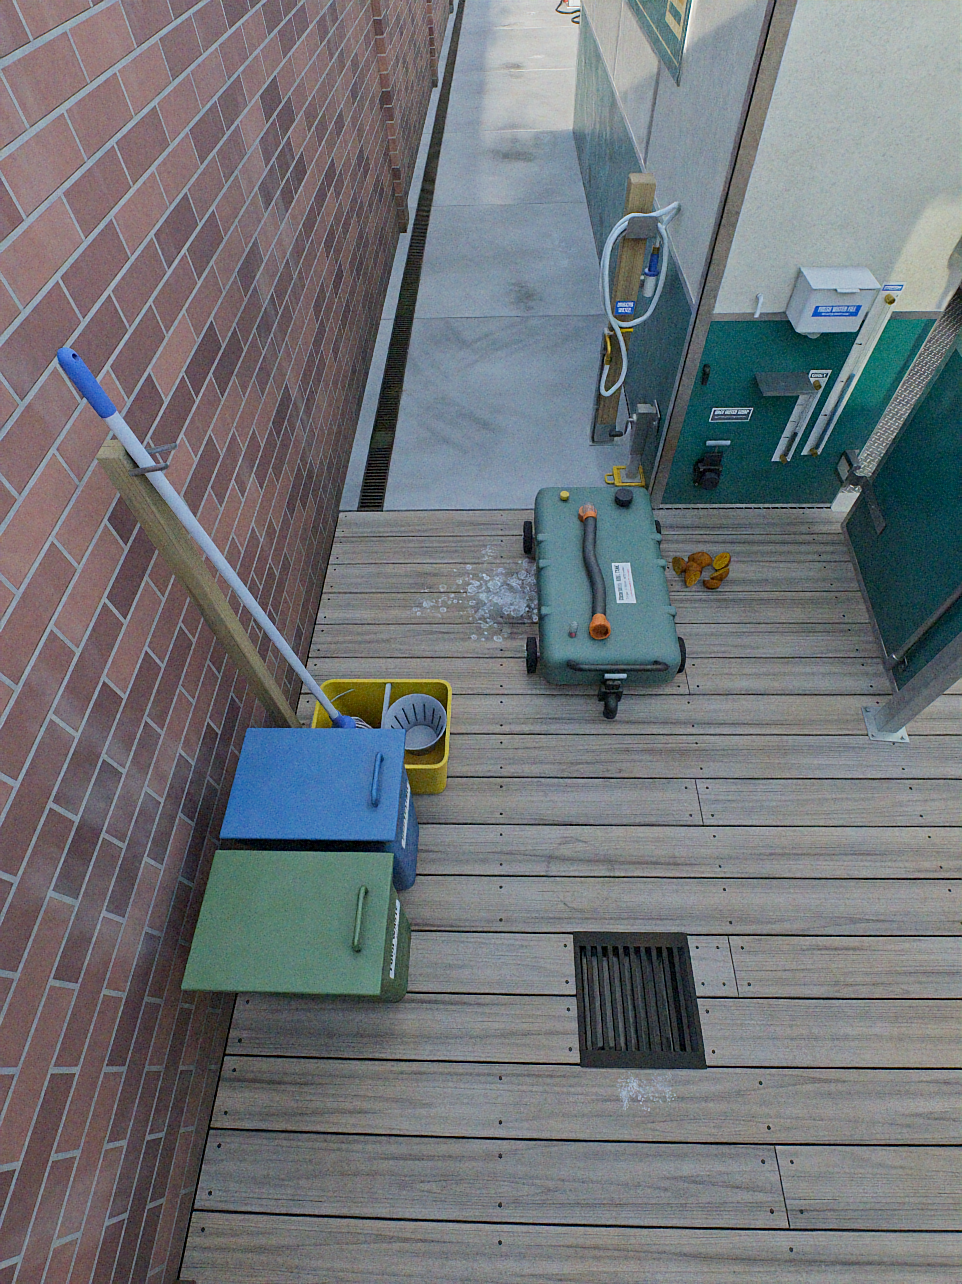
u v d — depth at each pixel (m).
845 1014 1.487
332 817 1.245
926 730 1.908
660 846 1.734
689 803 1.802
